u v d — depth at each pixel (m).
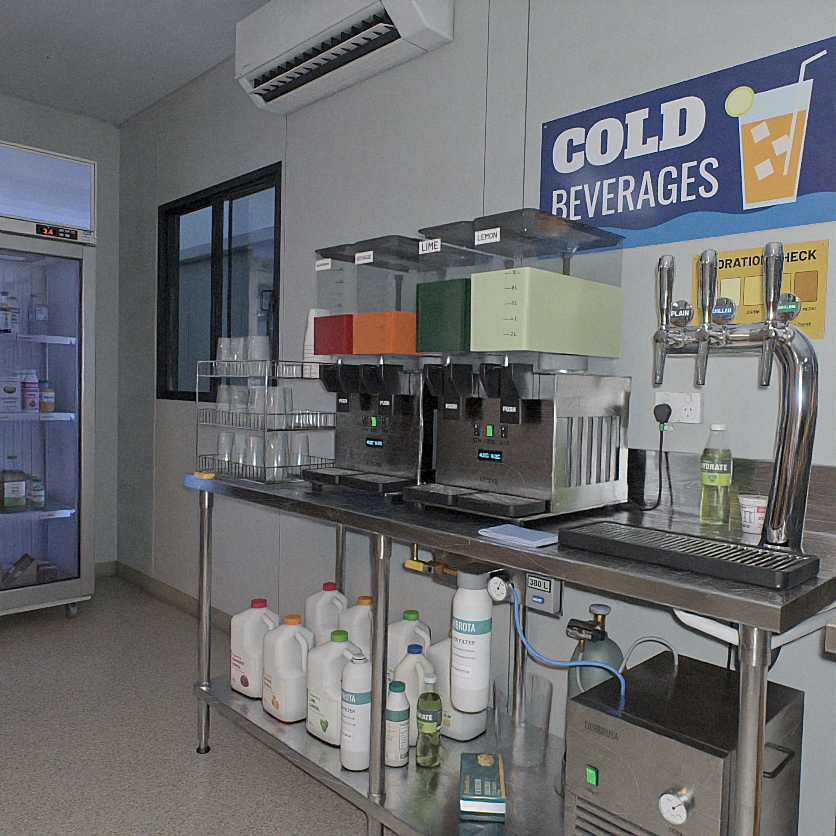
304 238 2.911
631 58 1.867
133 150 4.084
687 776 1.211
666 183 1.795
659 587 1.131
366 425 2.027
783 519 1.255
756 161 1.640
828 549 1.384
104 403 4.233
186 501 3.672
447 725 1.989
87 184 3.402
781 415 1.267
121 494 4.264
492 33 2.196
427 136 2.403
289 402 3.001
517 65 2.129
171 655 3.111
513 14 2.137
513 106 2.141
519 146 2.127
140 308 4.042
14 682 2.796
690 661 1.589
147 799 2.038
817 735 1.569
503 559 1.355
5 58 3.385
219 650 3.182
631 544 1.252
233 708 2.138
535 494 1.613
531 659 2.120
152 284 3.928
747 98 1.652
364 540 2.663
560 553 1.294
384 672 1.677
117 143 4.215
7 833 1.871
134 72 3.504
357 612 2.302
